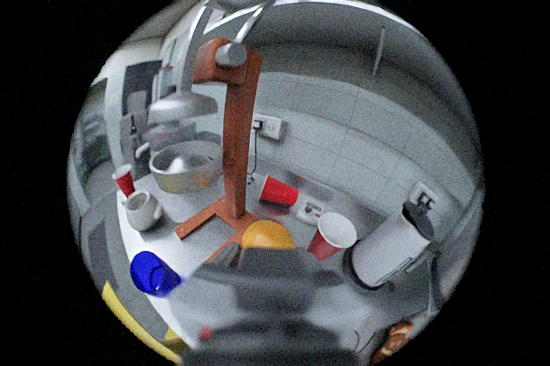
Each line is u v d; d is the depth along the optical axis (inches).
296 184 19.47
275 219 15.01
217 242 11.00
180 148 7.24
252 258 2.05
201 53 3.47
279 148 19.18
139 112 23.99
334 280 2.35
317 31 6.36
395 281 7.76
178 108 3.38
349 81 10.21
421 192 9.08
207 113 4.48
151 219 8.78
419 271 7.48
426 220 5.00
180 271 7.33
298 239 13.11
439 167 6.95
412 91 6.02
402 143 9.86
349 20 2.71
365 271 7.89
